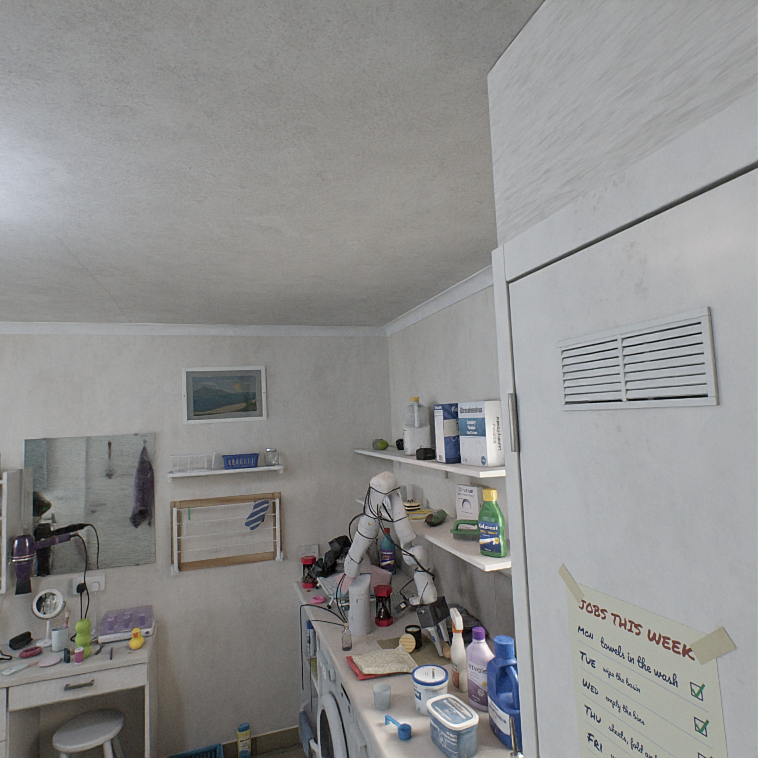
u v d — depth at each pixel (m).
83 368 2.722
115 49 0.758
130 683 2.289
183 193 1.240
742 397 0.441
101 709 2.519
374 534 2.146
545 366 0.700
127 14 0.694
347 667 1.914
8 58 0.766
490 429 1.804
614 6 0.581
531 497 0.736
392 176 1.200
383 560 3.010
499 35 0.764
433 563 2.630
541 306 0.706
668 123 0.516
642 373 0.541
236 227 1.471
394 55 0.796
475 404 1.856
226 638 2.825
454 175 1.209
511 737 1.302
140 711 2.665
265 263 1.820
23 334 2.649
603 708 0.606
